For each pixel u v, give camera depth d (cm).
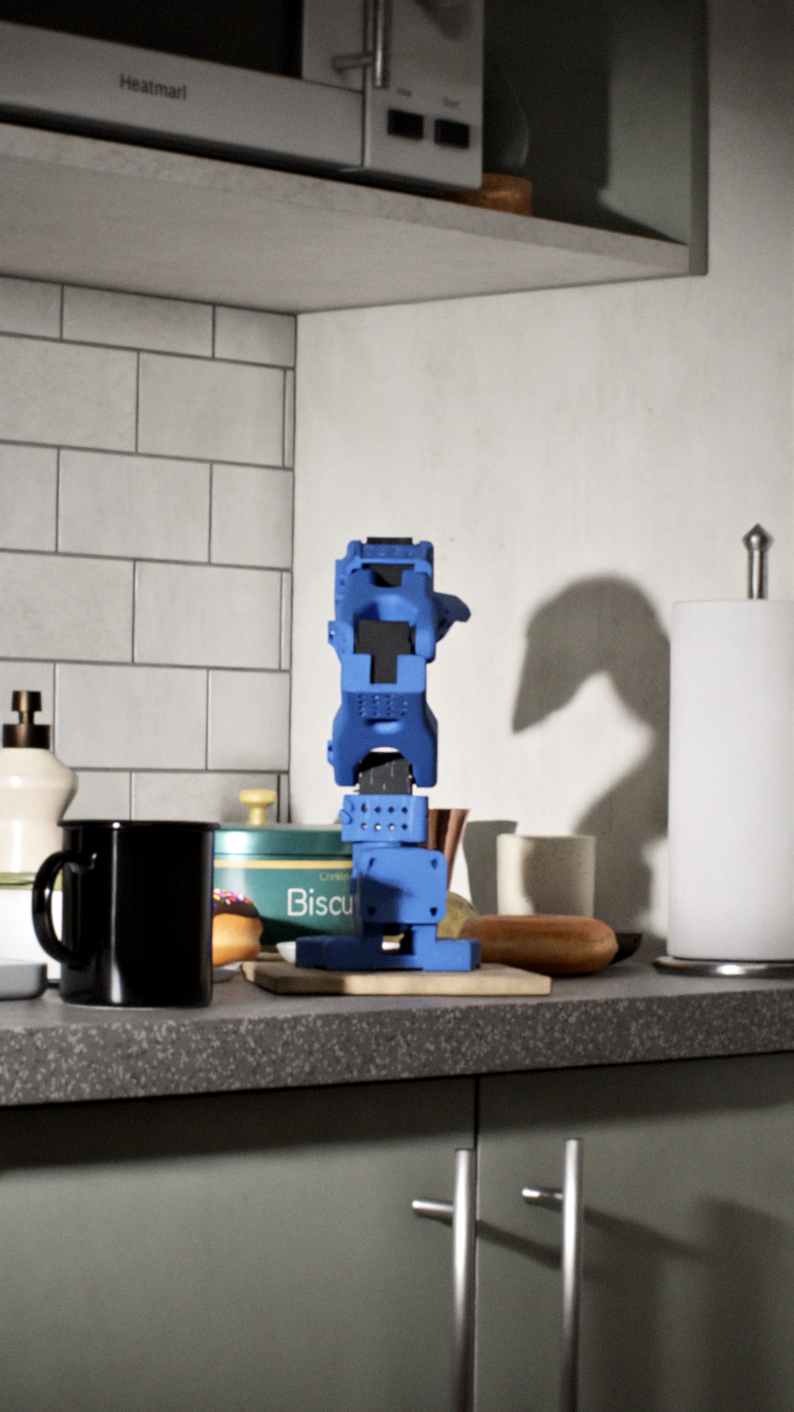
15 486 265.9
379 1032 203.5
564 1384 213.6
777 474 256.4
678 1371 226.6
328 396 284.9
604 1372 221.4
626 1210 222.9
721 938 242.5
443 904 222.4
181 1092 192.6
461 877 274.8
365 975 217.8
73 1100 187.1
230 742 281.6
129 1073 189.9
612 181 263.8
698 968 242.4
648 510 263.9
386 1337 207.6
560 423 269.4
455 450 276.1
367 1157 206.5
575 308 268.7
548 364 270.3
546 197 267.9
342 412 283.9
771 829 242.1
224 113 227.2
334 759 228.6
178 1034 192.4
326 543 284.6
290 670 286.9
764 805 242.1
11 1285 187.3
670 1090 226.0
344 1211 205.1
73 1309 190.4
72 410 269.9
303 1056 199.1
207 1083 193.9
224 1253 198.4
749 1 258.7
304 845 256.5
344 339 283.9
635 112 262.6
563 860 258.3
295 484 287.0
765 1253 233.0
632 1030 219.3
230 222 238.8
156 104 223.0
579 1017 215.8
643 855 263.4
